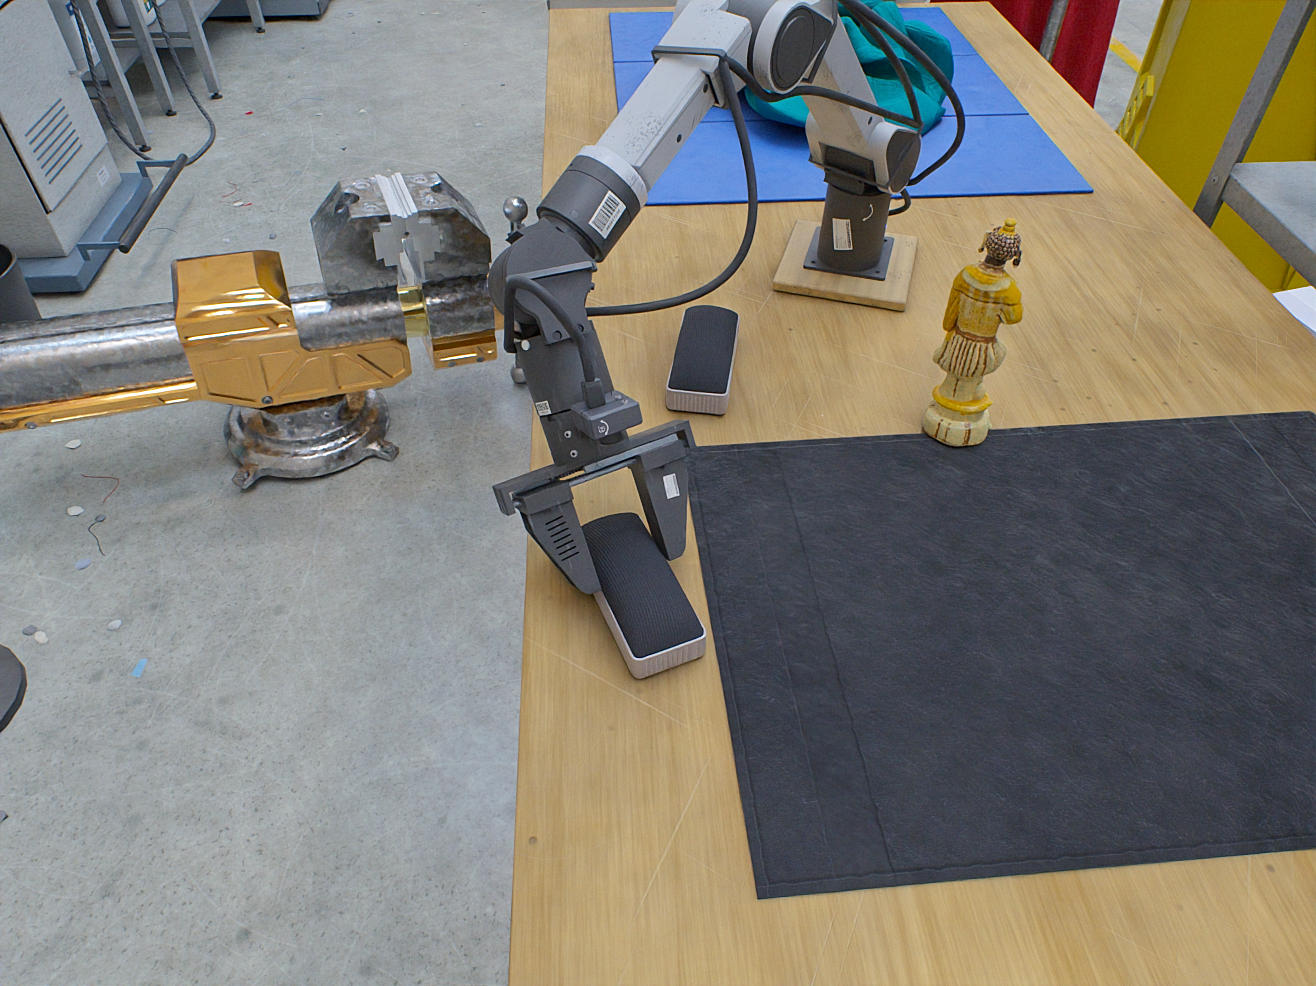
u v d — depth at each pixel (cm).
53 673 170.7
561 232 60.5
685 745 61.1
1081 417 85.2
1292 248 100.8
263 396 197.3
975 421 80.8
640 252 105.2
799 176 117.7
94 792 154.2
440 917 140.3
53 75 254.6
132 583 185.9
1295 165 112.0
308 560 190.5
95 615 180.1
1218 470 80.0
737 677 64.7
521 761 60.2
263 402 198.3
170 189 303.3
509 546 193.6
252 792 154.4
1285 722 62.4
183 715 164.6
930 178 117.5
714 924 53.1
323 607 181.9
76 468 209.4
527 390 230.4
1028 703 63.4
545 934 52.6
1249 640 67.2
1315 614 69.0
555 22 158.4
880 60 127.2
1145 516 76.0
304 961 135.7
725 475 79.0
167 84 338.3
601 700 63.5
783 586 70.5
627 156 63.4
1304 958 52.0
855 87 80.6
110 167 284.5
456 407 225.5
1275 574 71.7
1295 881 55.0
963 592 70.2
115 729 162.5
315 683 169.5
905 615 68.6
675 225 109.6
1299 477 79.4
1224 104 221.6
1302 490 78.3
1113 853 56.0
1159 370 90.3
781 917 53.4
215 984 133.4
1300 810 58.0
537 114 347.0
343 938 138.0
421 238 187.3
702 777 59.5
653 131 63.5
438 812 152.1
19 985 133.2
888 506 76.6
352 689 168.7
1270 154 224.9
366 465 210.8
